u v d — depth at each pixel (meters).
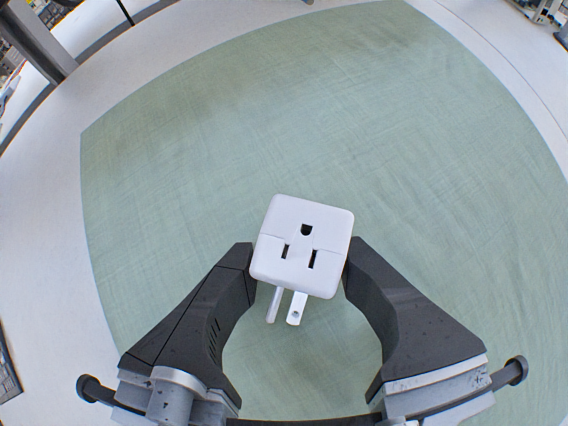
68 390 0.132
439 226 0.146
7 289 0.171
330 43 0.202
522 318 0.116
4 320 0.159
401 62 0.189
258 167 0.170
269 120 0.181
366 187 0.158
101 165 0.191
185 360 0.068
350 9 0.222
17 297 0.166
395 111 0.173
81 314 0.154
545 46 0.206
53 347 0.146
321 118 0.177
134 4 0.324
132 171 0.183
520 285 0.124
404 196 0.154
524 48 0.199
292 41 0.208
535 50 0.199
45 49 0.196
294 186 0.164
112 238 0.168
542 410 0.075
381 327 0.093
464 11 0.225
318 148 0.170
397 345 0.067
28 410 0.116
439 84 0.179
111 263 0.162
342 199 0.158
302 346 0.135
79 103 0.233
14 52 1.395
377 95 0.179
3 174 0.238
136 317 0.149
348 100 0.180
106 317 0.150
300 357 0.133
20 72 0.440
